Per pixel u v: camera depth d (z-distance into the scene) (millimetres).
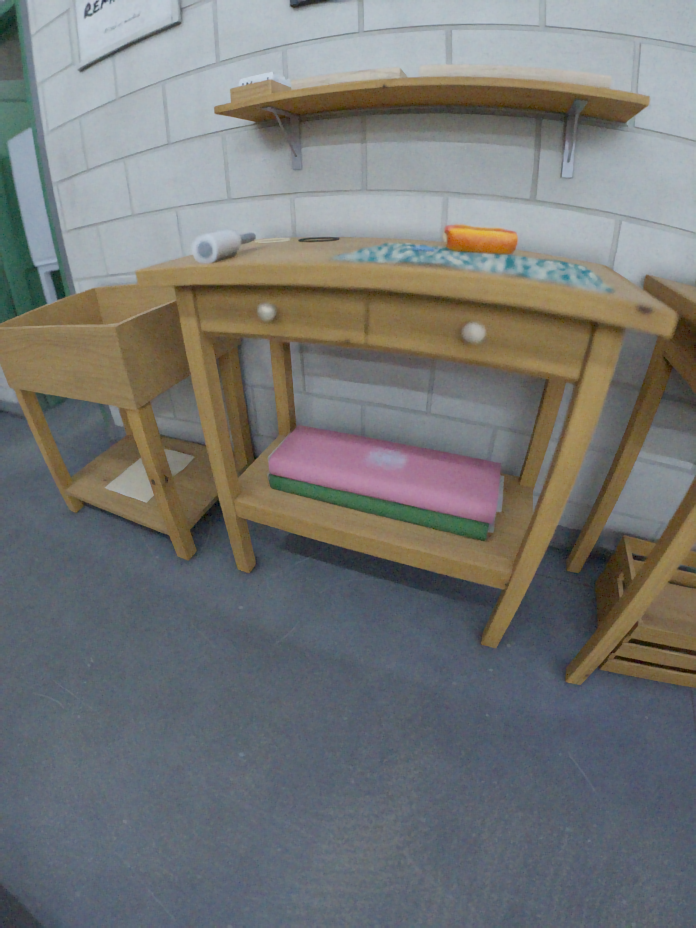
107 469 1521
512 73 506
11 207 1660
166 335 968
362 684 945
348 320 661
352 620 1101
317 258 614
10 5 735
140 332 885
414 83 569
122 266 1294
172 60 793
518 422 1083
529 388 1014
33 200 1583
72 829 628
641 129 553
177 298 758
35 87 935
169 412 1640
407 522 980
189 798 719
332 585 1203
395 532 955
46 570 1249
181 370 1055
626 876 497
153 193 1081
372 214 913
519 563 803
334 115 790
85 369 932
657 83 477
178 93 855
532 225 783
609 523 1127
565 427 621
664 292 624
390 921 514
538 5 476
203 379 857
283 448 1067
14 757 738
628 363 859
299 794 734
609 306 437
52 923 457
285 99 666
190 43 750
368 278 552
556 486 670
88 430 2040
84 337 866
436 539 930
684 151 534
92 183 1124
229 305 731
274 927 510
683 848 504
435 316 599
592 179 664
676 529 564
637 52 457
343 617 1110
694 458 896
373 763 785
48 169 1141
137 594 1180
